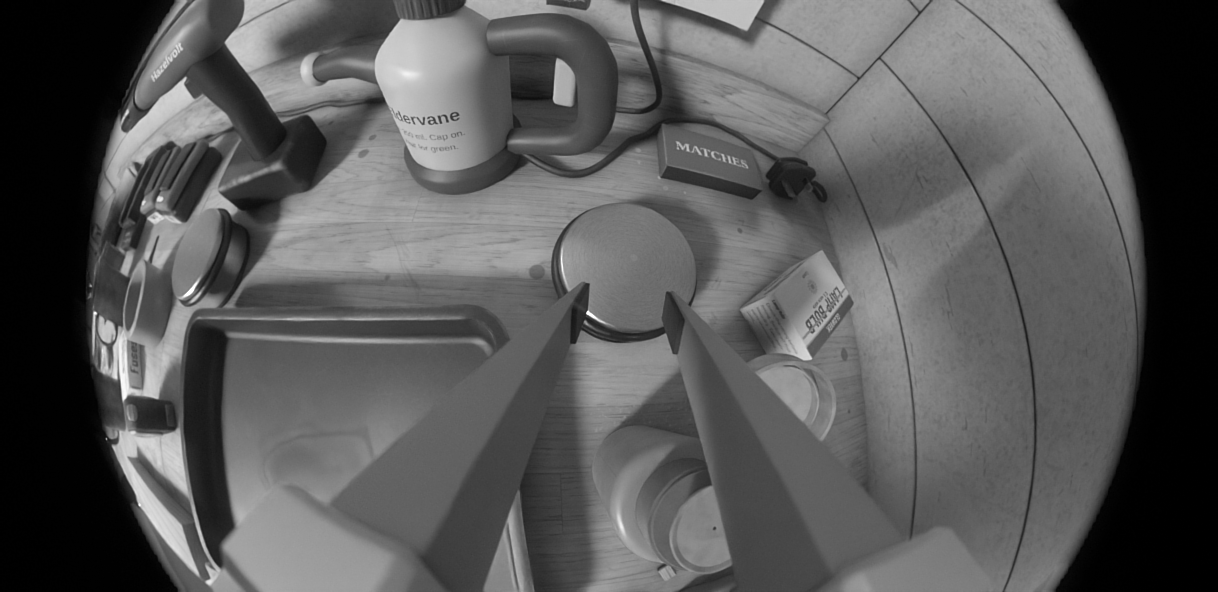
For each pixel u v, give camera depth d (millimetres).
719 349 64
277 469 105
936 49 123
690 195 260
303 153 156
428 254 188
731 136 312
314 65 112
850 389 235
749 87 255
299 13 105
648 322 164
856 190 264
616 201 238
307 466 115
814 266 210
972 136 120
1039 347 76
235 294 129
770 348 216
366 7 138
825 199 298
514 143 200
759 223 271
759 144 322
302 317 121
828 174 300
